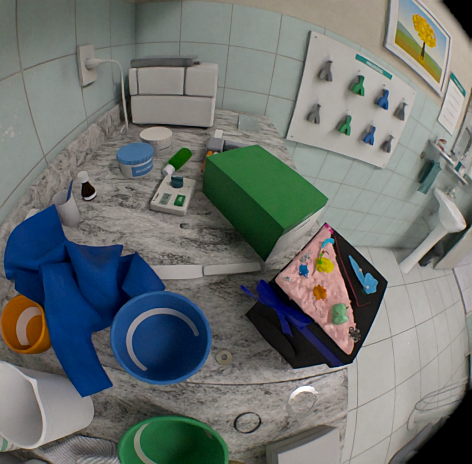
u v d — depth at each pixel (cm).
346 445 36.6
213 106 59.8
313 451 8.9
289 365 21.5
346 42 49.5
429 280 111.6
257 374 21.1
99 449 11.1
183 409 17.6
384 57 46.3
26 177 31.6
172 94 57.8
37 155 33.8
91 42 38.7
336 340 13.5
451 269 113.6
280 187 33.3
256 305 23.1
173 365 21.5
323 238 21.0
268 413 16.8
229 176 34.3
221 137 59.9
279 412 16.6
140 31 61.2
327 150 92.1
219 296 29.3
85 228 36.4
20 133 27.2
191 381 20.6
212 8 52.4
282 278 18.0
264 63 67.8
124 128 66.8
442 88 34.6
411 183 90.5
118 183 45.8
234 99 82.3
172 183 41.6
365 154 85.9
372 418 44.6
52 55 27.7
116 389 18.6
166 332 24.8
